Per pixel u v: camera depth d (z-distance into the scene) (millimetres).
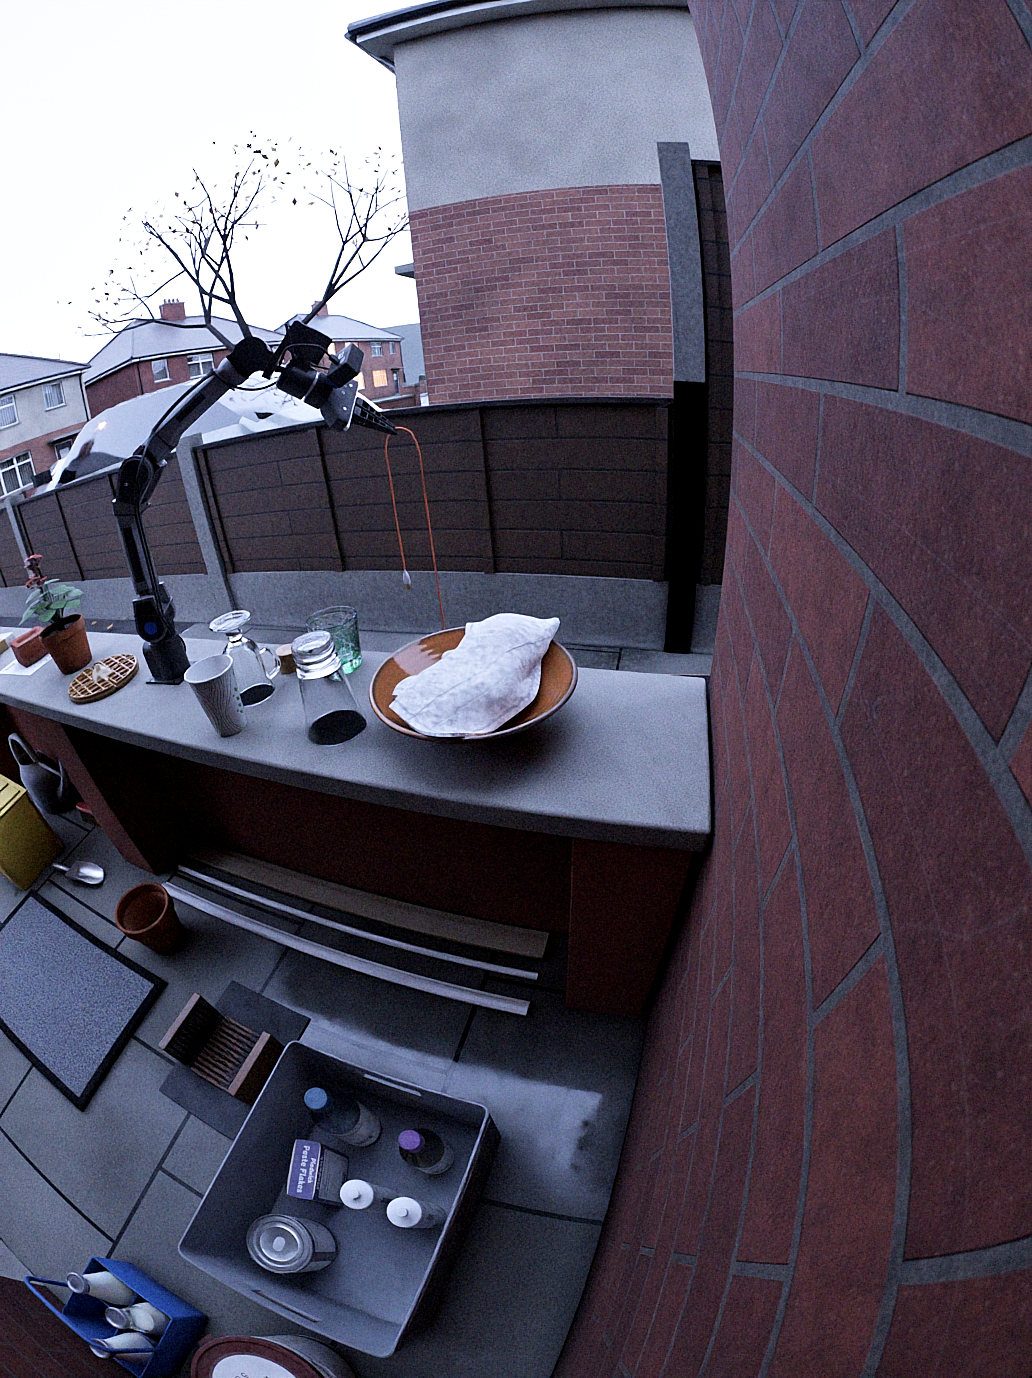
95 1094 696
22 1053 725
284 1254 423
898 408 144
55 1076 696
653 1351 124
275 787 1086
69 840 1351
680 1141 321
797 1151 131
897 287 121
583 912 721
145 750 1212
